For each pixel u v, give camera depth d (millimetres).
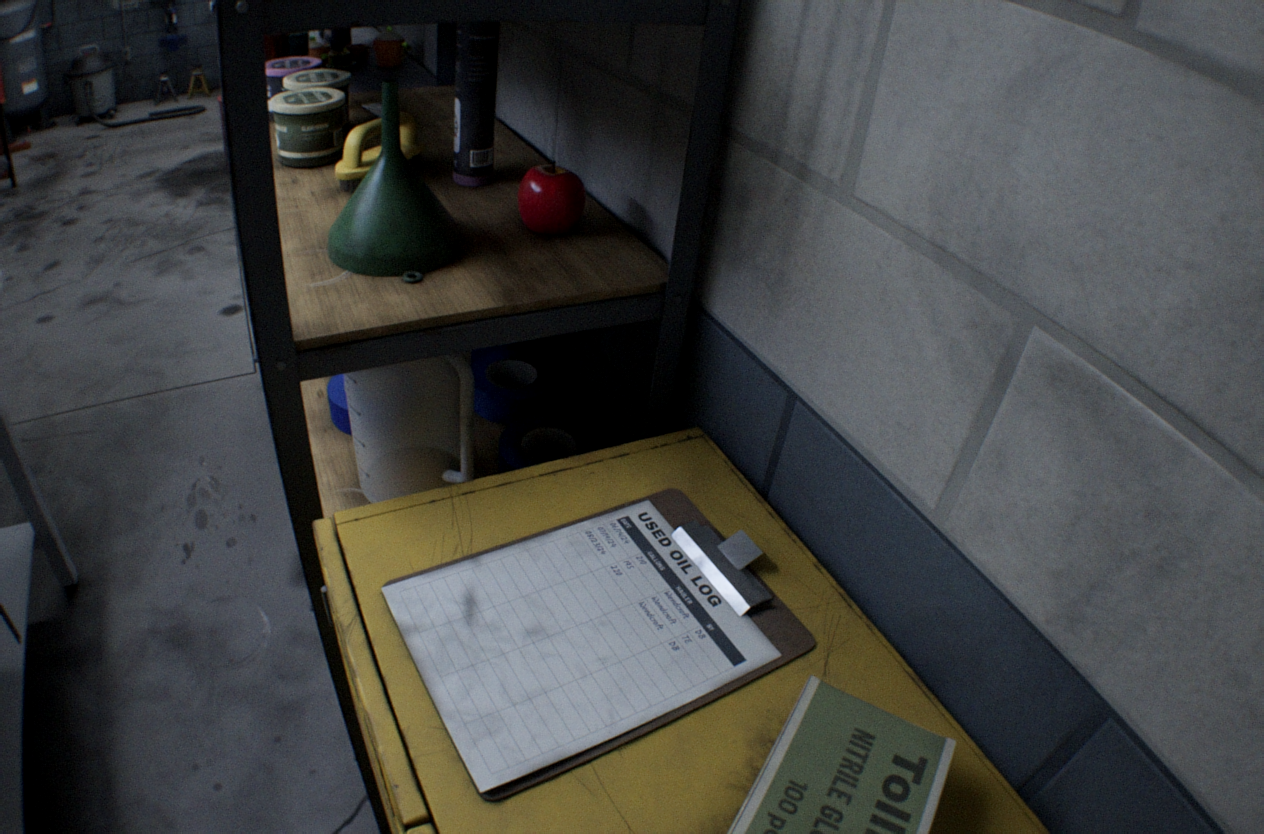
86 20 5061
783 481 802
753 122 722
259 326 645
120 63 5433
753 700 612
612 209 1022
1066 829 521
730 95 744
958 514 591
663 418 954
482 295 776
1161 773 439
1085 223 439
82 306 3000
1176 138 366
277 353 668
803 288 713
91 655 1696
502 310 765
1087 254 444
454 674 599
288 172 1017
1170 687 429
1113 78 392
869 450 676
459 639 628
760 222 749
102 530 2032
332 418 1145
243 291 3214
